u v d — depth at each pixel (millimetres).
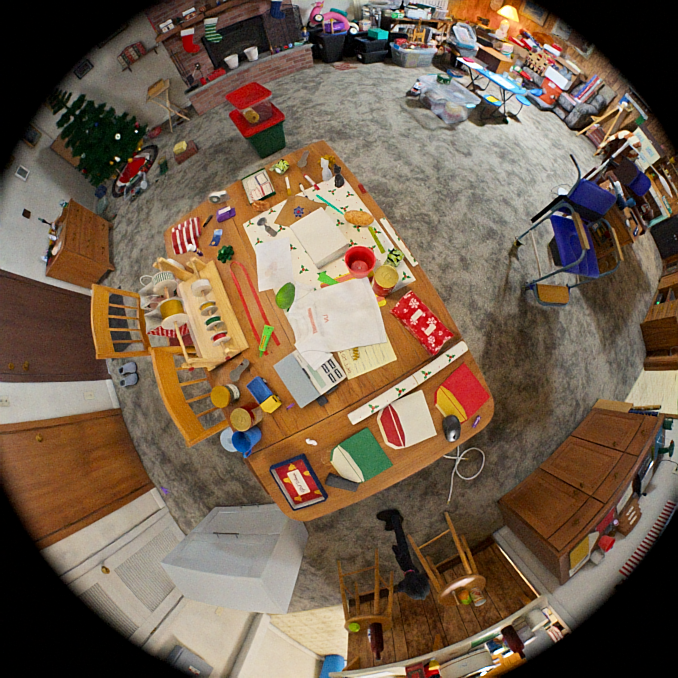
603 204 830
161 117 1992
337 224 875
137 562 791
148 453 1522
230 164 1834
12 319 623
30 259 852
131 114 1601
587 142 1800
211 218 907
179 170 1879
